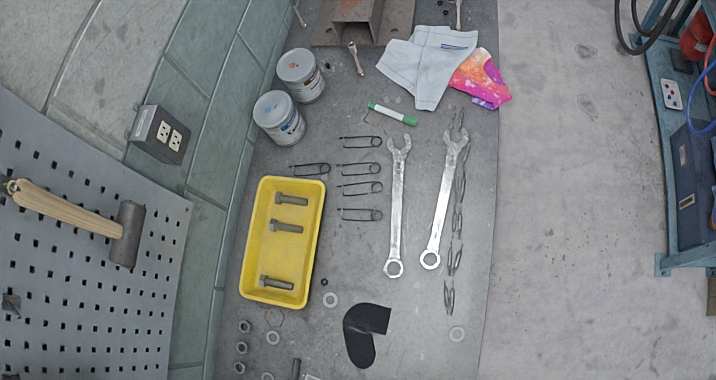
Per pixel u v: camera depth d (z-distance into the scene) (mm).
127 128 574
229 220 958
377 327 858
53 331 376
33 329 336
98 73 484
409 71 1056
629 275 1472
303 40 1162
